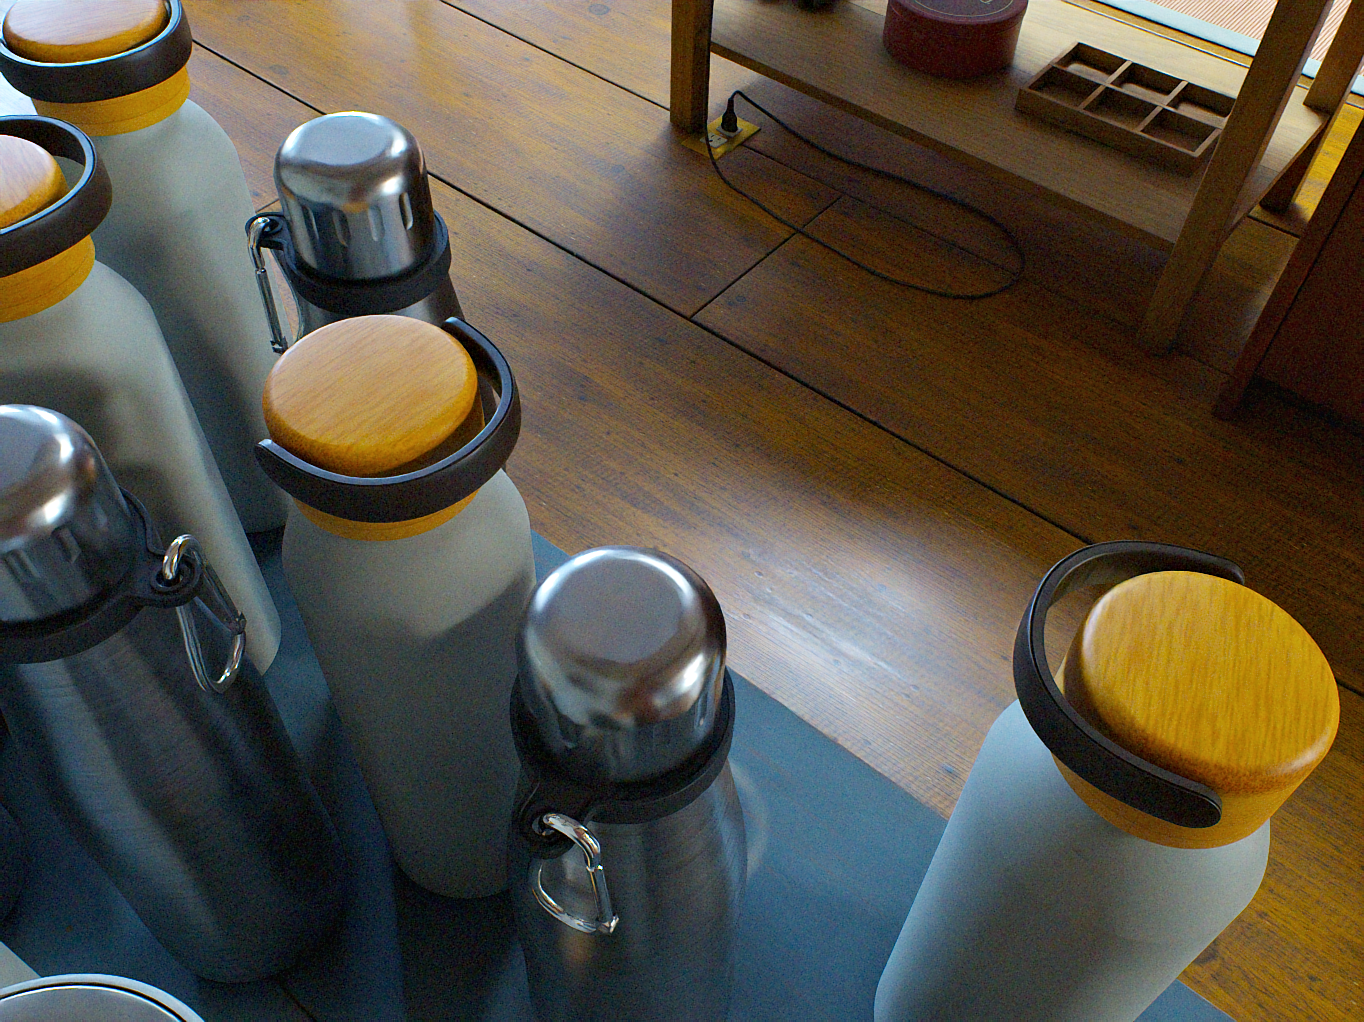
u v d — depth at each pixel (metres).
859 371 1.521
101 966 0.461
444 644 0.342
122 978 0.211
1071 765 0.255
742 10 1.782
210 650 0.342
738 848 0.323
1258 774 0.243
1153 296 1.501
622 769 0.258
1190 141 1.572
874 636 1.262
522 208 1.725
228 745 0.352
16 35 0.415
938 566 1.323
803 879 0.488
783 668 1.234
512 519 0.349
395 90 1.916
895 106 1.624
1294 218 1.746
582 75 1.958
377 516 0.291
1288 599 1.304
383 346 0.315
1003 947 0.320
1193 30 2.074
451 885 0.467
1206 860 0.278
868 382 1.508
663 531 1.347
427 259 0.387
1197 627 0.264
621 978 0.324
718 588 1.298
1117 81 1.640
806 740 0.529
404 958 0.465
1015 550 1.340
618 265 1.648
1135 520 1.371
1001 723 0.316
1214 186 1.365
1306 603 1.301
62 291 0.376
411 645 0.338
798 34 1.740
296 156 0.358
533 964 0.353
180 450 0.439
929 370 1.524
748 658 1.241
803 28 1.752
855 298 1.612
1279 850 1.118
